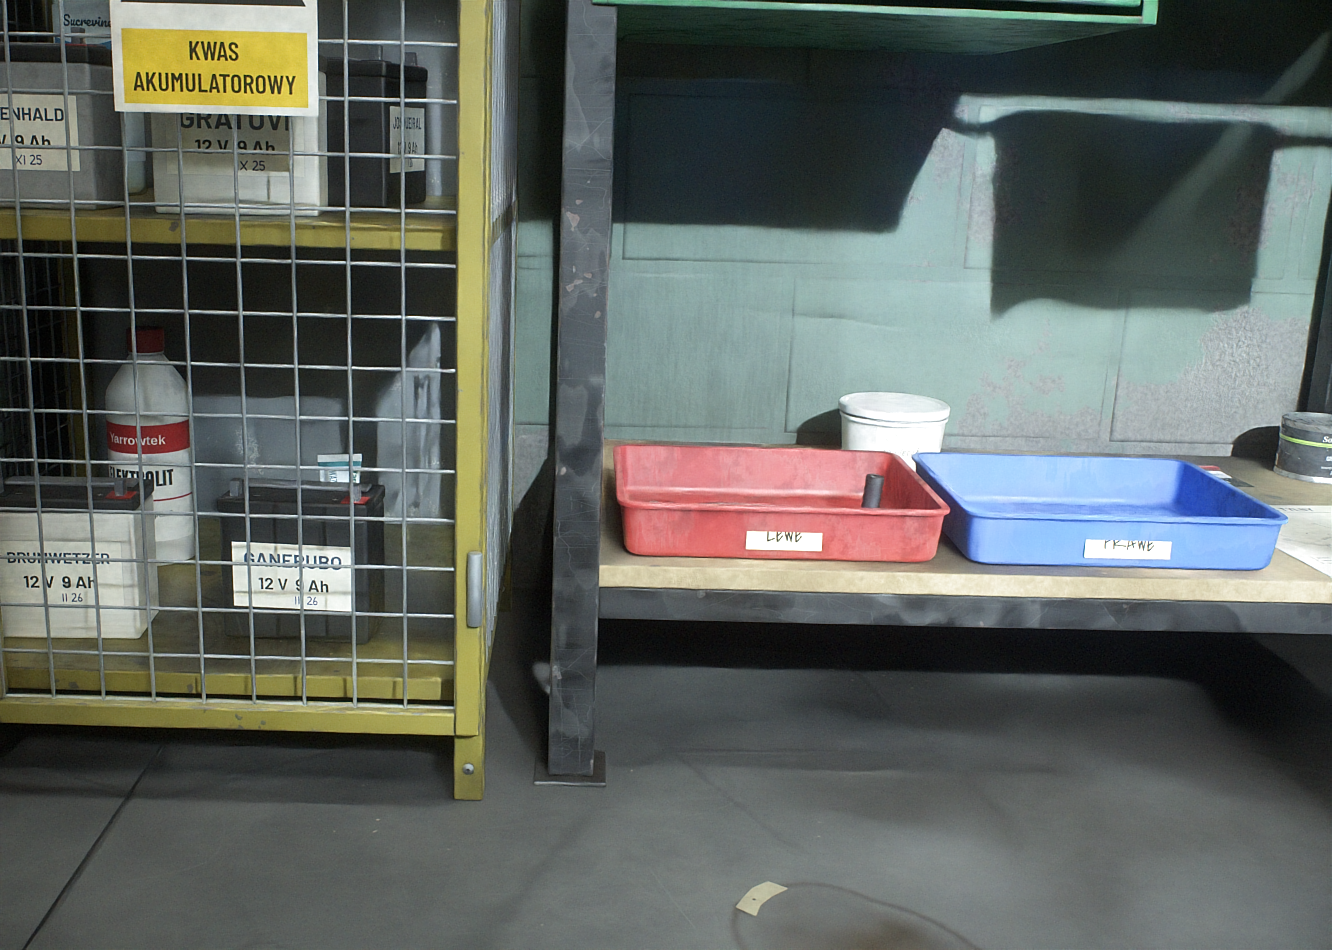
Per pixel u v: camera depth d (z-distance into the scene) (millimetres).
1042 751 1275
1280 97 1546
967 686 1424
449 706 1117
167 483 1393
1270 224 1583
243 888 1006
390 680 1150
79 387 1528
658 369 1618
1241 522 1157
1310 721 1358
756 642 1531
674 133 1549
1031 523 1160
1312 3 1520
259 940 942
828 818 1138
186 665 1160
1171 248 1588
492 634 1265
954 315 1604
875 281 1594
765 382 1623
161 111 991
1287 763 1262
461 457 1053
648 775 1206
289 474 1578
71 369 1523
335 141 1243
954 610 1162
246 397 1554
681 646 1512
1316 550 1244
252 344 1539
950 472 1371
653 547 1165
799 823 1129
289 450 1570
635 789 1179
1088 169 1564
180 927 954
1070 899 1024
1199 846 1107
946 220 1577
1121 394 1630
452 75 1469
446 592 1364
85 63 1086
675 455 1364
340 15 1452
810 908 1004
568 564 1142
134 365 1039
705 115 1545
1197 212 1578
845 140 1553
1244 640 1580
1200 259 1592
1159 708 1381
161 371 1381
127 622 1208
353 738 1260
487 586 1169
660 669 1446
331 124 1239
